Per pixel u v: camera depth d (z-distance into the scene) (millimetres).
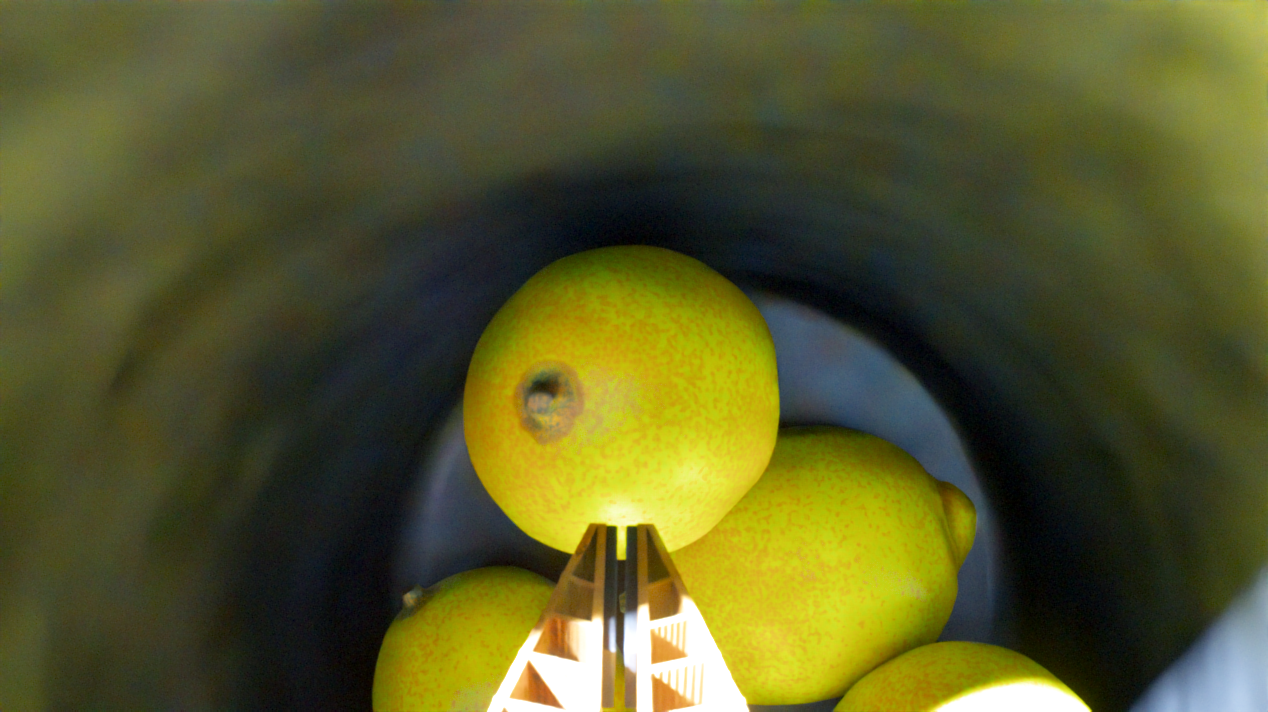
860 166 177
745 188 205
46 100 102
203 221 142
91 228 127
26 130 104
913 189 180
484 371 197
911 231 206
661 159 185
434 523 317
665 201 217
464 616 257
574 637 147
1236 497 189
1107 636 256
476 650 250
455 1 113
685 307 193
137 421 172
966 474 304
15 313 130
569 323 188
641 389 185
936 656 227
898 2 114
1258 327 150
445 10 115
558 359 186
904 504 245
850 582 236
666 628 147
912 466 258
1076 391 225
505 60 131
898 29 121
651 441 186
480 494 316
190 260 149
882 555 238
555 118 156
